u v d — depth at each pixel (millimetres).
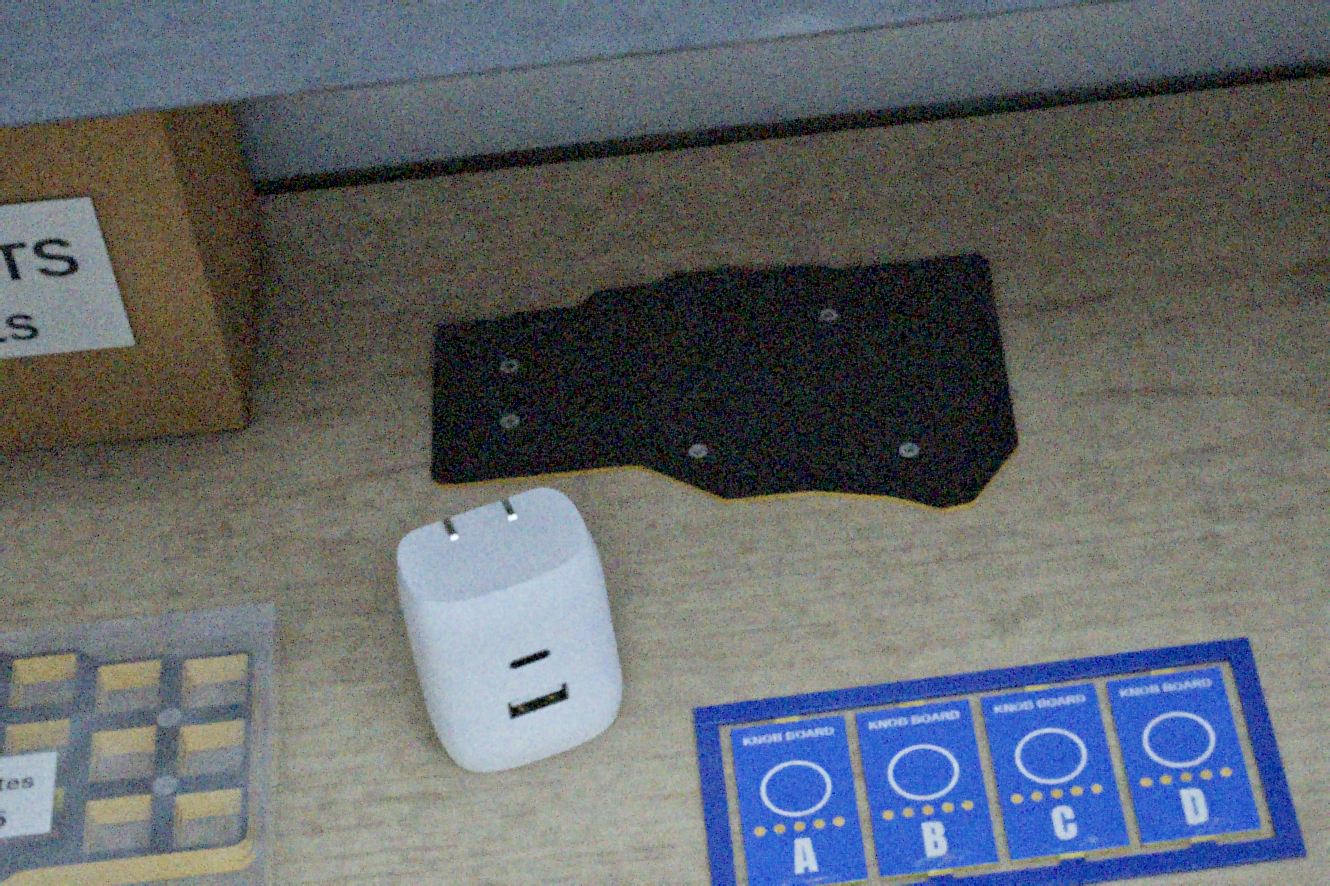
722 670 721
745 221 824
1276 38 846
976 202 819
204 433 793
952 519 744
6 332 767
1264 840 670
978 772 691
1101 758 689
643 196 835
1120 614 719
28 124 335
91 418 788
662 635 730
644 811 696
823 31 330
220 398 784
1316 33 845
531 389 788
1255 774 684
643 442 771
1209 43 846
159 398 783
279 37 328
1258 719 692
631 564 746
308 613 747
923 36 842
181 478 783
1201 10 839
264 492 776
